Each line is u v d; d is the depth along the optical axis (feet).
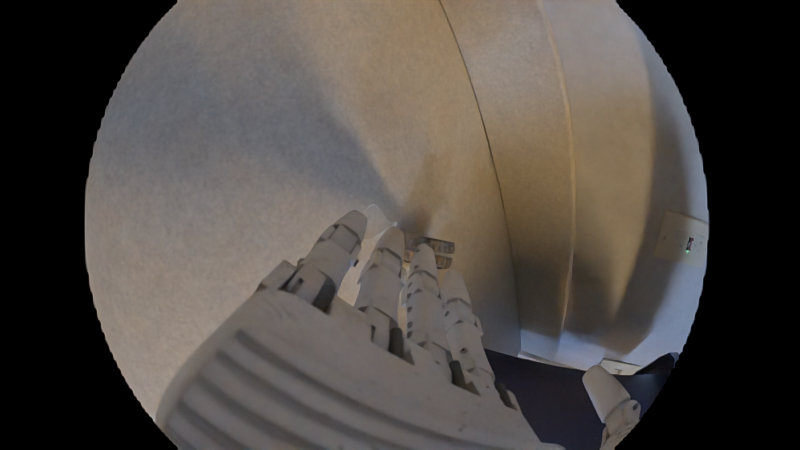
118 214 0.216
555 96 0.608
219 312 0.351
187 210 0.303
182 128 0.276
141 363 0.231
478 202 0.878
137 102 0.205
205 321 0.333
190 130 0.286
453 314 0.342
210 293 0.339
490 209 0.954
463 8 0.575
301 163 0.425
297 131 0.409
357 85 0.475
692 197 0.436
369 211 0.548
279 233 0.416
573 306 1.219
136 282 0.245
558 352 1.631
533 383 0.597
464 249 0.854
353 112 0.481
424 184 0.660
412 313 0.294
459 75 0.709
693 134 0.299
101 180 0.179
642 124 0.498
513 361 0.749
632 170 0.614
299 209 0.436
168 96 0.245
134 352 0.224
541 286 1.198
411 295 0.330
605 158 0.666
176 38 0.216
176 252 0.296
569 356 1.570
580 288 1.105
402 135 0.582
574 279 1.098
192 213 0.309
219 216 0.340
